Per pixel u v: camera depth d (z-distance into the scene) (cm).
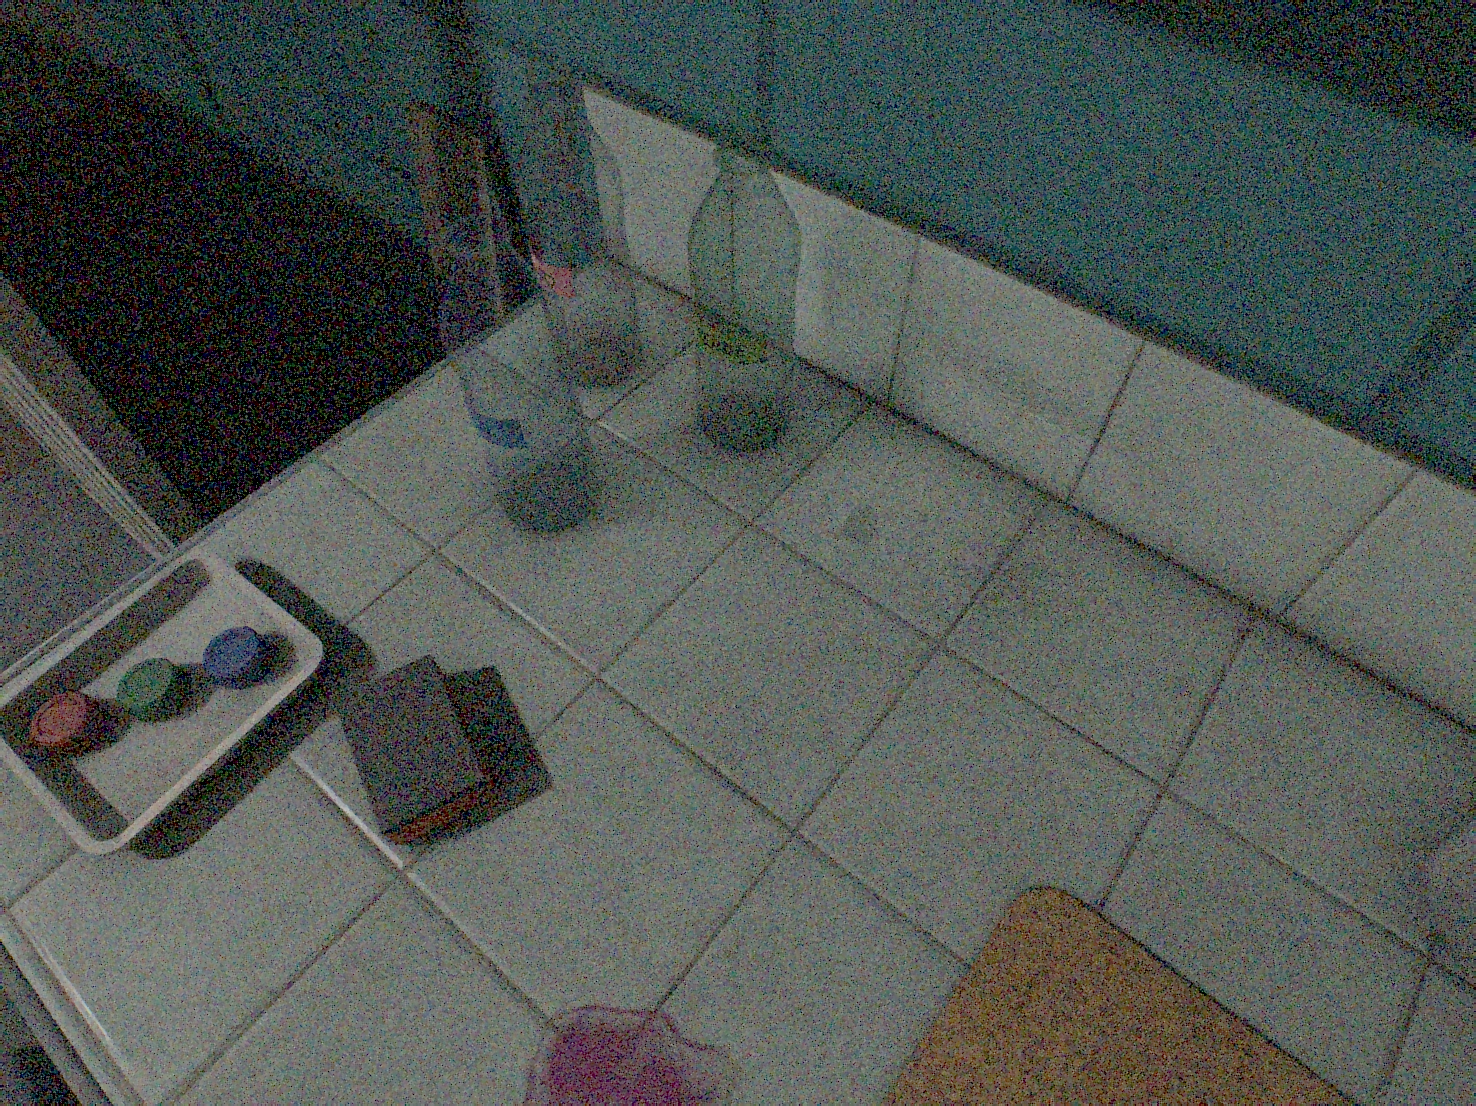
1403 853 46.7
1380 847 46.9
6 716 49.3
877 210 55.2
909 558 58.0
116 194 148.1
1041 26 42.0
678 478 61.9
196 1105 39.8
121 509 127.2
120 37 118.4
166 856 46.4
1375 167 36.9
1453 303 38.5
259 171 117.6
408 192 94.6
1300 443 46.5
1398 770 49.5
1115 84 41.6
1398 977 43.1
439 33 72.7
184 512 87.8
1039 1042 41.3
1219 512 52.8
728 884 45.9
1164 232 44.9
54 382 71.4
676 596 56.2
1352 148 37.0
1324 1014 42.2
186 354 173.4
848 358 65.3
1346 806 48.3
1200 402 48.8
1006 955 43.6
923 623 55.1
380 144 91.5
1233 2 36.3
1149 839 47.3
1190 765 49.7
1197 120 40.3
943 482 61.8
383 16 76.2
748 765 49.7
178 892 45.4
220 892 45.4
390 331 124.9
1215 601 56.1
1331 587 51.0
